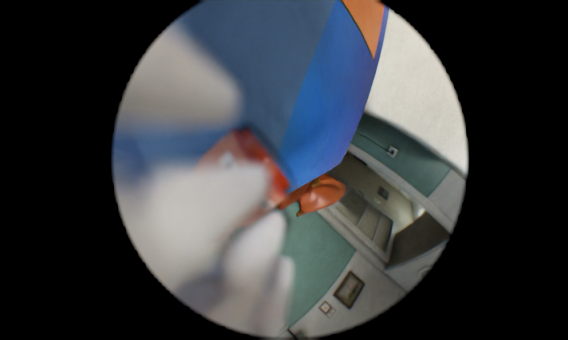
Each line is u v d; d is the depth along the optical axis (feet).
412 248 1.996
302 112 0.412
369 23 0.278
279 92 0.304
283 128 0.398
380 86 0.834
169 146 0.177
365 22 0.264
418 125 0.635
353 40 0.320
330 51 0.305
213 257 1.364
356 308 1.374
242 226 0.194
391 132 2.134
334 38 0.272
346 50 0.340
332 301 1.727
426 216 2.339
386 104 0.851
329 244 3.605
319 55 0.294
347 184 6.676
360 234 3.750
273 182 0.178
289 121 0.397
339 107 0.560
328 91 0.432
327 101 0.467
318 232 4.039
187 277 0.836
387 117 0.885
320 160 0.768
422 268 1.117
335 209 4.843
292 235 3.790
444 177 1.106
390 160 2.289
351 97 0.589
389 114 0.857
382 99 0.868
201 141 0.234
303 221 4.406
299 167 0.629
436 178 1.286
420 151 1.595
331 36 0.261
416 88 0.543
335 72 0.388
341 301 1.665
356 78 0.511
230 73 0.193
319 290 2.086
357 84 0.554
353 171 8.711
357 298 1.680
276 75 0.265
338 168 8.600
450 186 0.961
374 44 0.413
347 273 2.554
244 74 0.214
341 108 0.580
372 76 0.638
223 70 0.178
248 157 0.164
